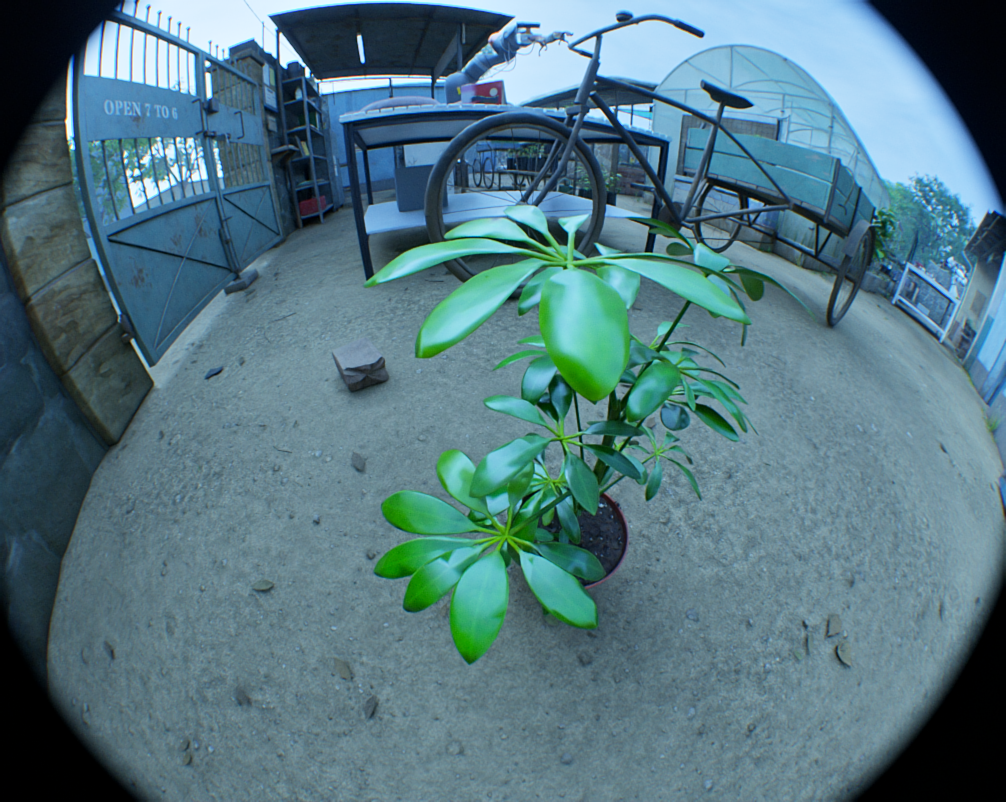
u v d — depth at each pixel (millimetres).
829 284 2052
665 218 1115
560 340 65
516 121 697
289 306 1166
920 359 1031
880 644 161
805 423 619
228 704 201
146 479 475
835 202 677
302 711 232
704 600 355
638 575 401
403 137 1579
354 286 1275
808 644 237
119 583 265
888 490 398
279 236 2177
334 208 3781
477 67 1345
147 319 701
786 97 1481
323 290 1272
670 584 382
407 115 856
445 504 184
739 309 64
